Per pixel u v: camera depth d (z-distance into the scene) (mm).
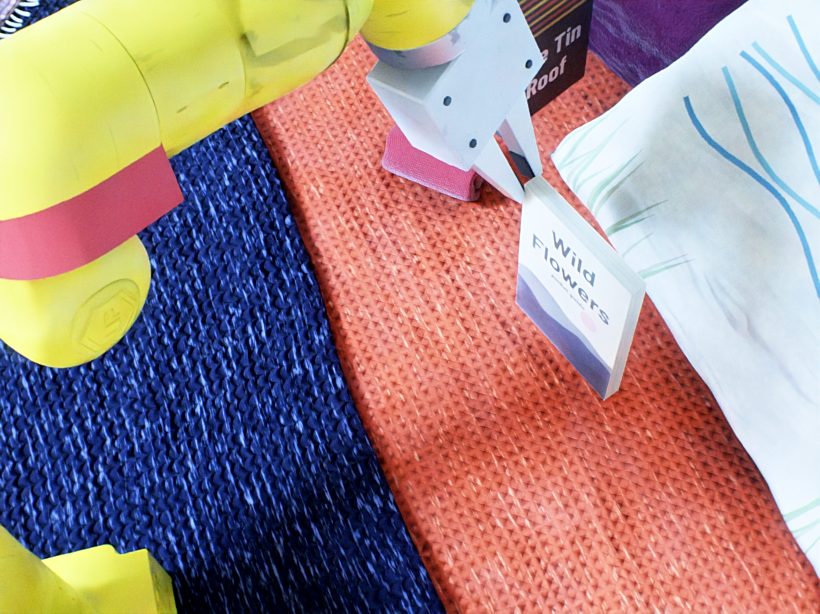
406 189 1012
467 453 886
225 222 991
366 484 866
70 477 884
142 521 863
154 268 976
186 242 987
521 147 774
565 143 924
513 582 841
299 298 949
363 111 1062
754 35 799
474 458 884
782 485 815
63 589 675
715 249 818
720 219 812
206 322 947
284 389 909
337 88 1080
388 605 819
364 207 1004
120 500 872
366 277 969
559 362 921
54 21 447
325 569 836
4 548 591
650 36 962
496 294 955
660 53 959
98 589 761
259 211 994
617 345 819
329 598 825
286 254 971
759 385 802
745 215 800
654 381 909
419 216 997
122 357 934
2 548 589
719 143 810
